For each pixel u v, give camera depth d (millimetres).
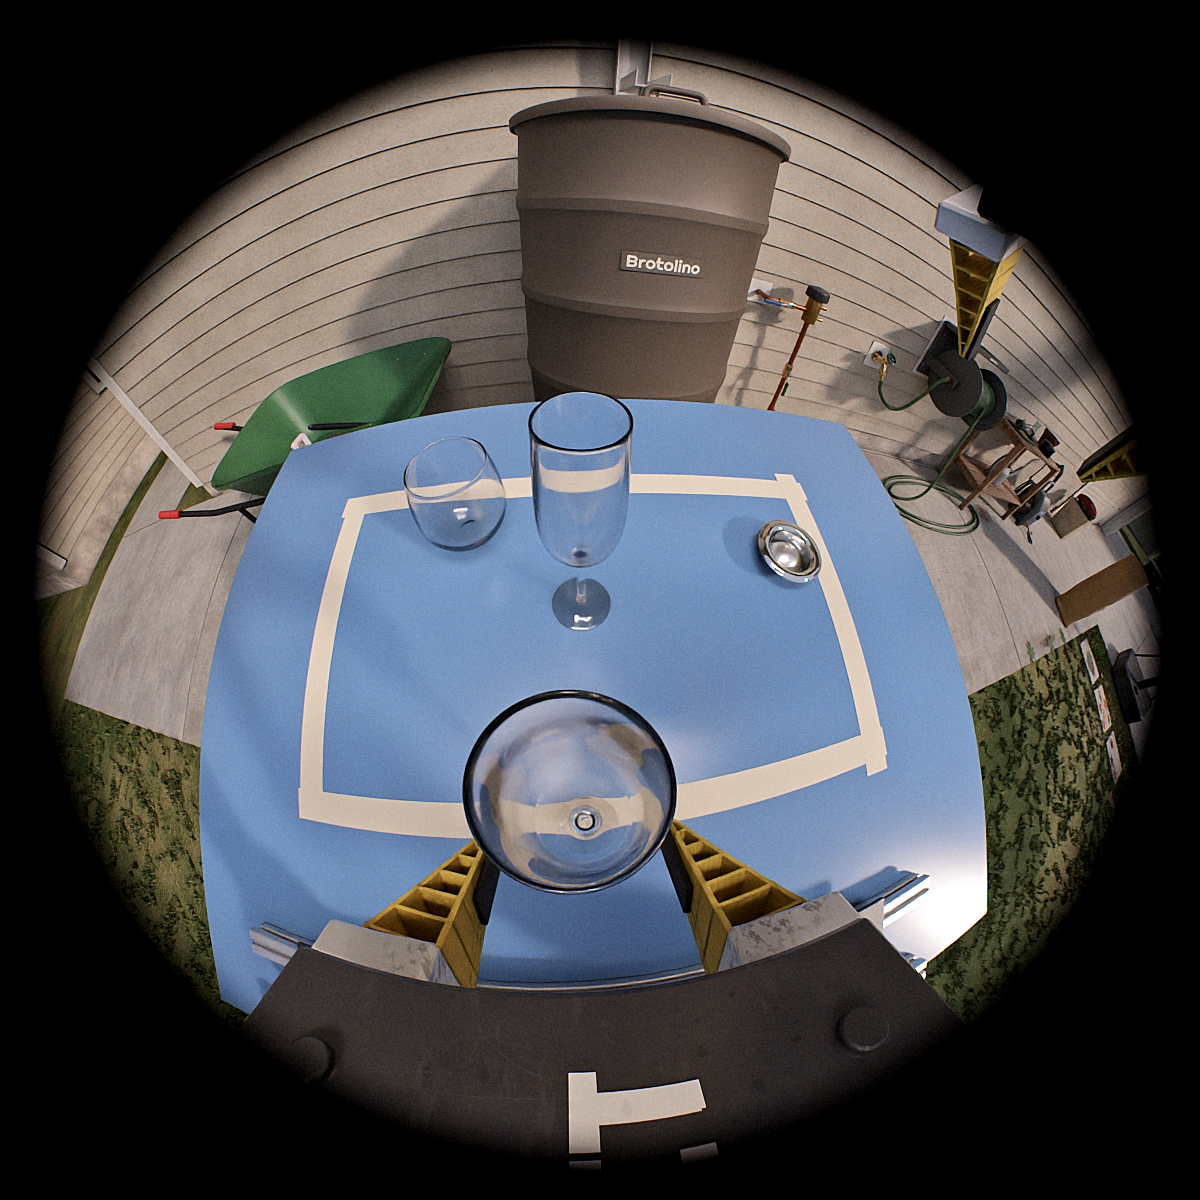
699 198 325
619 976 205
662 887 247
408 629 337
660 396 738
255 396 979
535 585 364
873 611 369
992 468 1369
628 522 402
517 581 365
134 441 1377
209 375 760
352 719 294
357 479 426
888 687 327
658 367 669
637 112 188
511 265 844
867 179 402
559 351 685
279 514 400
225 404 931
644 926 229
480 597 356
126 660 881
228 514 1323
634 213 360
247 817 228
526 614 350
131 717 764
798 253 754
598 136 235
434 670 321
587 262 468
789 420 522
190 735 822
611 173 297
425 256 740
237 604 335
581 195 342
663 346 621
